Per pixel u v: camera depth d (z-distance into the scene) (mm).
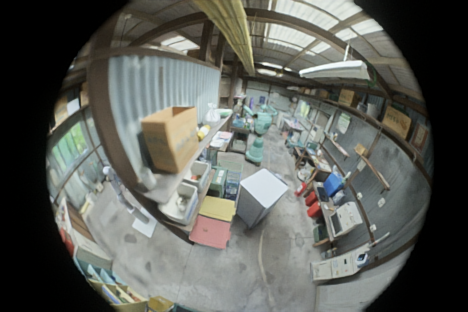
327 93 1839
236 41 560
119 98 209
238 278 954
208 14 183
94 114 117
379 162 743
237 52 834
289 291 727
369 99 857
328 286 487
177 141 430
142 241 1014
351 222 815
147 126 346
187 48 1423
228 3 115
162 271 774
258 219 1355
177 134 418
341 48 359
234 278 950
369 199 826
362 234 708
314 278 770
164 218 606
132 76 217
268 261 1184
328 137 2010
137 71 231
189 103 766
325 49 713
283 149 3868
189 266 982
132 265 597
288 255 1246
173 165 459
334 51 631
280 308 489
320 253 1181
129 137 323
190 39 940
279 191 1235
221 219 1188
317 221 1617
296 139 3579
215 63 1056
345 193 1409
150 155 481
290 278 915
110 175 671
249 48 679
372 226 581
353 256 467
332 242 1260
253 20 444
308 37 631
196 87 786
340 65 396
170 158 435
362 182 1056
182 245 1215
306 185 2053
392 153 488
